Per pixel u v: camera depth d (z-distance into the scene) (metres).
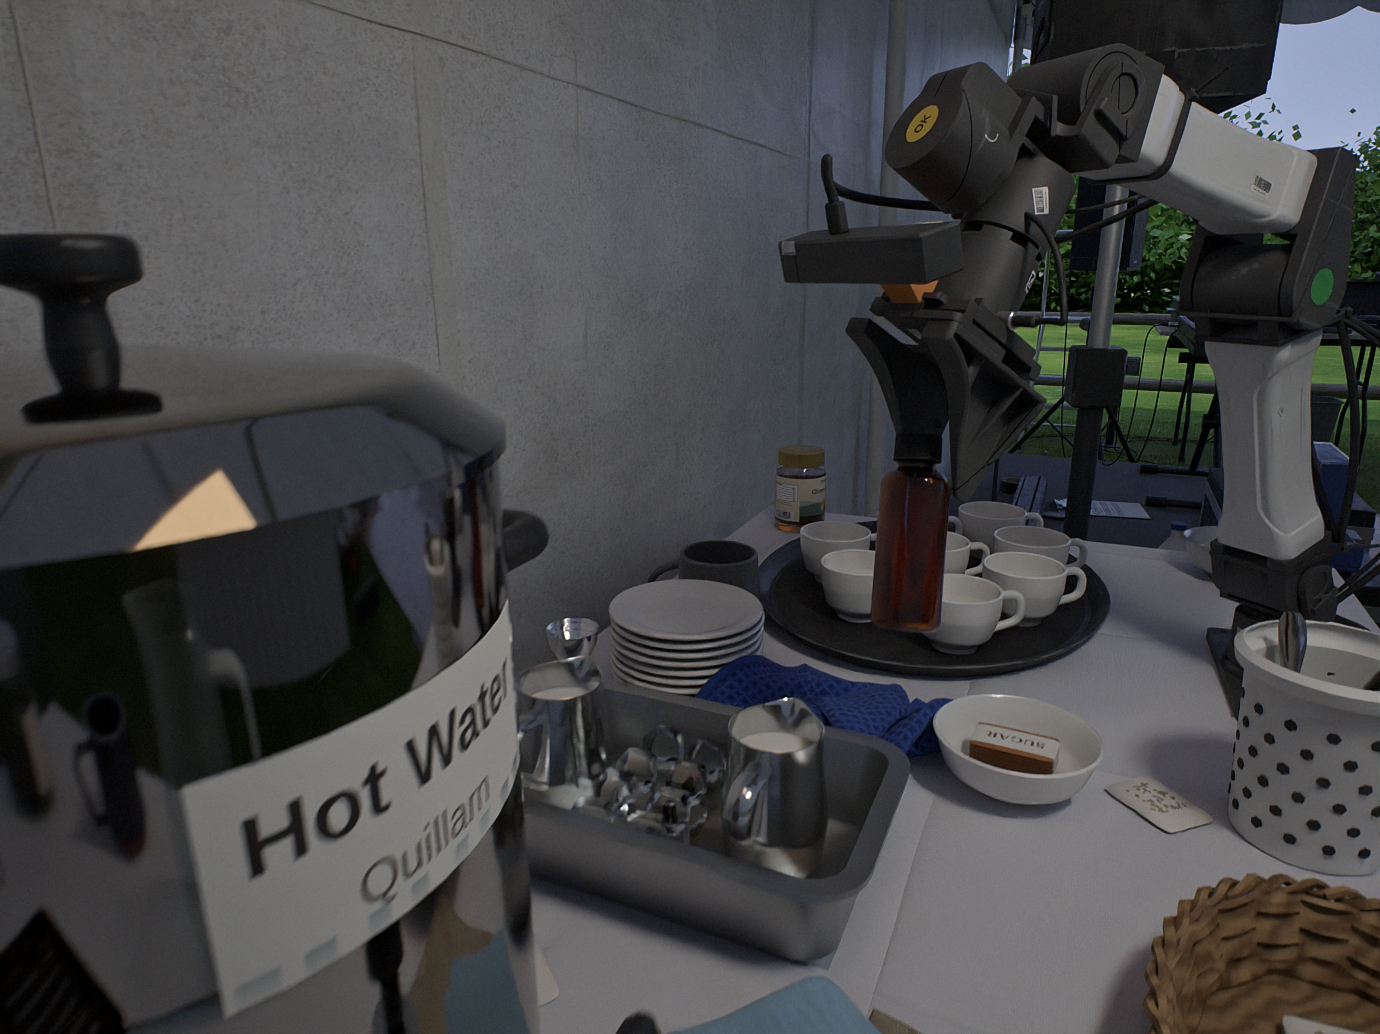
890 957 0.503
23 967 0.162
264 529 0.164
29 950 0.162
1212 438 5.566
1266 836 0.582
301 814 0.183
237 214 0.640
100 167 0.551
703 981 0.488
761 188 1.594
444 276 0.844
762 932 0.499
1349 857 0.556
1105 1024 0.457
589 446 1.129
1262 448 0.706
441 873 0.220
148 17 0.567
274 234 0.671
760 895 0.490
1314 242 0.620
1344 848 0.555
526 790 0.628
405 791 0.205
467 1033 0.239
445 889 0.222
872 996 0.476
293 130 0.676
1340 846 0.555
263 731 0.175
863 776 0.607
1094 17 1.258
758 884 0.470
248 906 0.180
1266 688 0.565
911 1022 0.460
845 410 2.347
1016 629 0.930
